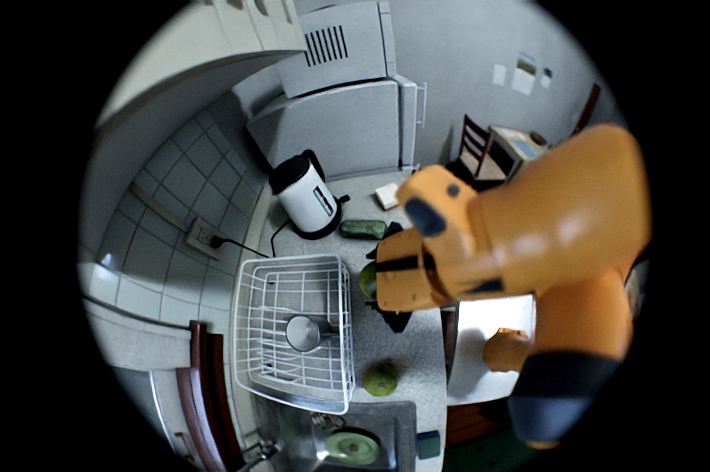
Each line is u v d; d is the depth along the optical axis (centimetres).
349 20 18.0
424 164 157.2
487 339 40.2
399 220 49.5
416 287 14.8
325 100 37.4
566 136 77.9
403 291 16.4
